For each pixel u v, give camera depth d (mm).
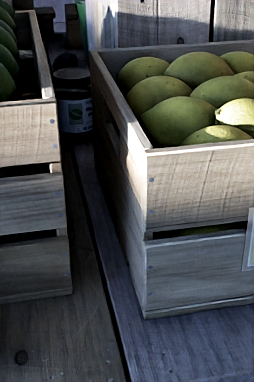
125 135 463
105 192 653
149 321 472
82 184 702
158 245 433
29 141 418
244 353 437
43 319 475
